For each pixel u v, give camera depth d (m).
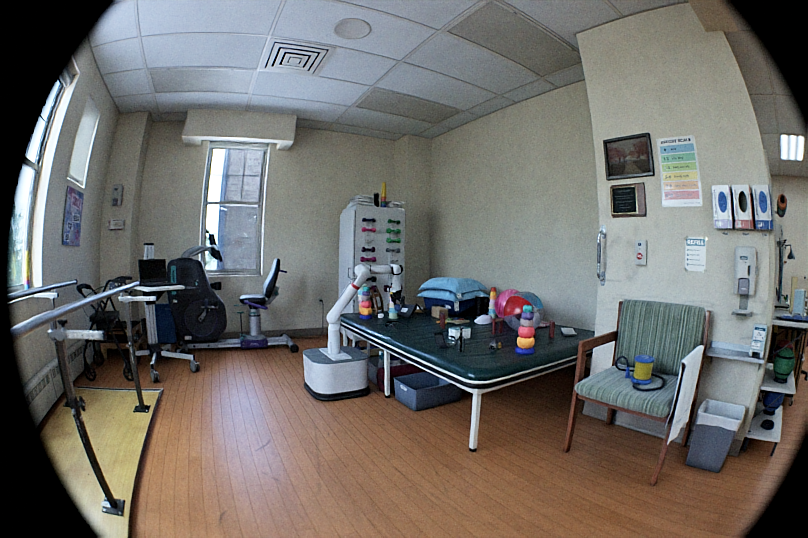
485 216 4.138
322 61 2.683
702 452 1.198
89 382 1.833
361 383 2.613
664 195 1.700
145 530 0.717
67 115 1.291
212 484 1.221
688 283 1.593
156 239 3.459
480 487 1.442
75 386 1.649
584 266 3.002
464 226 4.476
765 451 1.009
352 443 1.861
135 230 3.188
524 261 3.639
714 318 1.436
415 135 4.907
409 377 2.672
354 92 3.429
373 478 1.513
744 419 1.162
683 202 1.592
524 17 1.960
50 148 1.204
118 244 2.887
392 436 1.981
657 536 0.835
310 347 4.023
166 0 1.225
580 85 2.835
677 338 1.496
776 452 0.920
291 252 4.466
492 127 3.956
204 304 3.367
